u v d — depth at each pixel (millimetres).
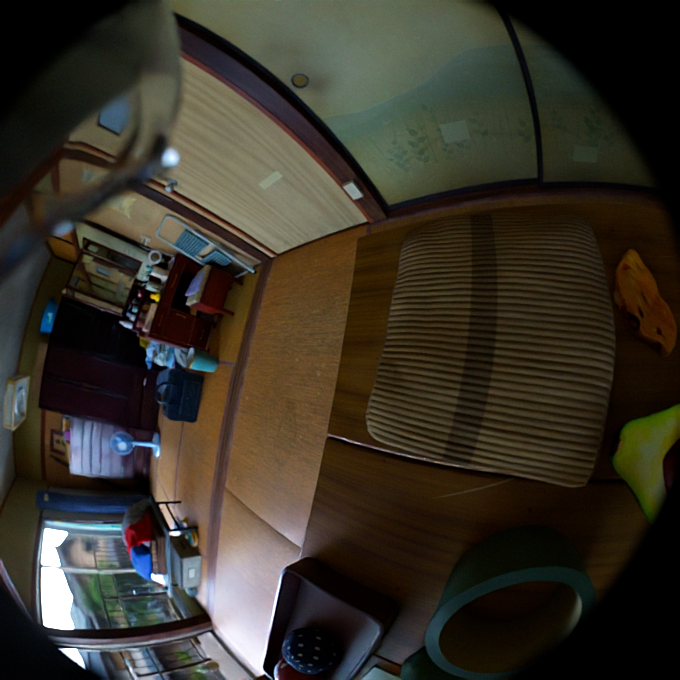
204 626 1003
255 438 1306
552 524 58
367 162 816
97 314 2241
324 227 1295
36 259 1483
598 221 63
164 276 1718
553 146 318
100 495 2179
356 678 63
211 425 1700
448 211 849
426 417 109
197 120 614
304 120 616
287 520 981
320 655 78
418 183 850
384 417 124
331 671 77
